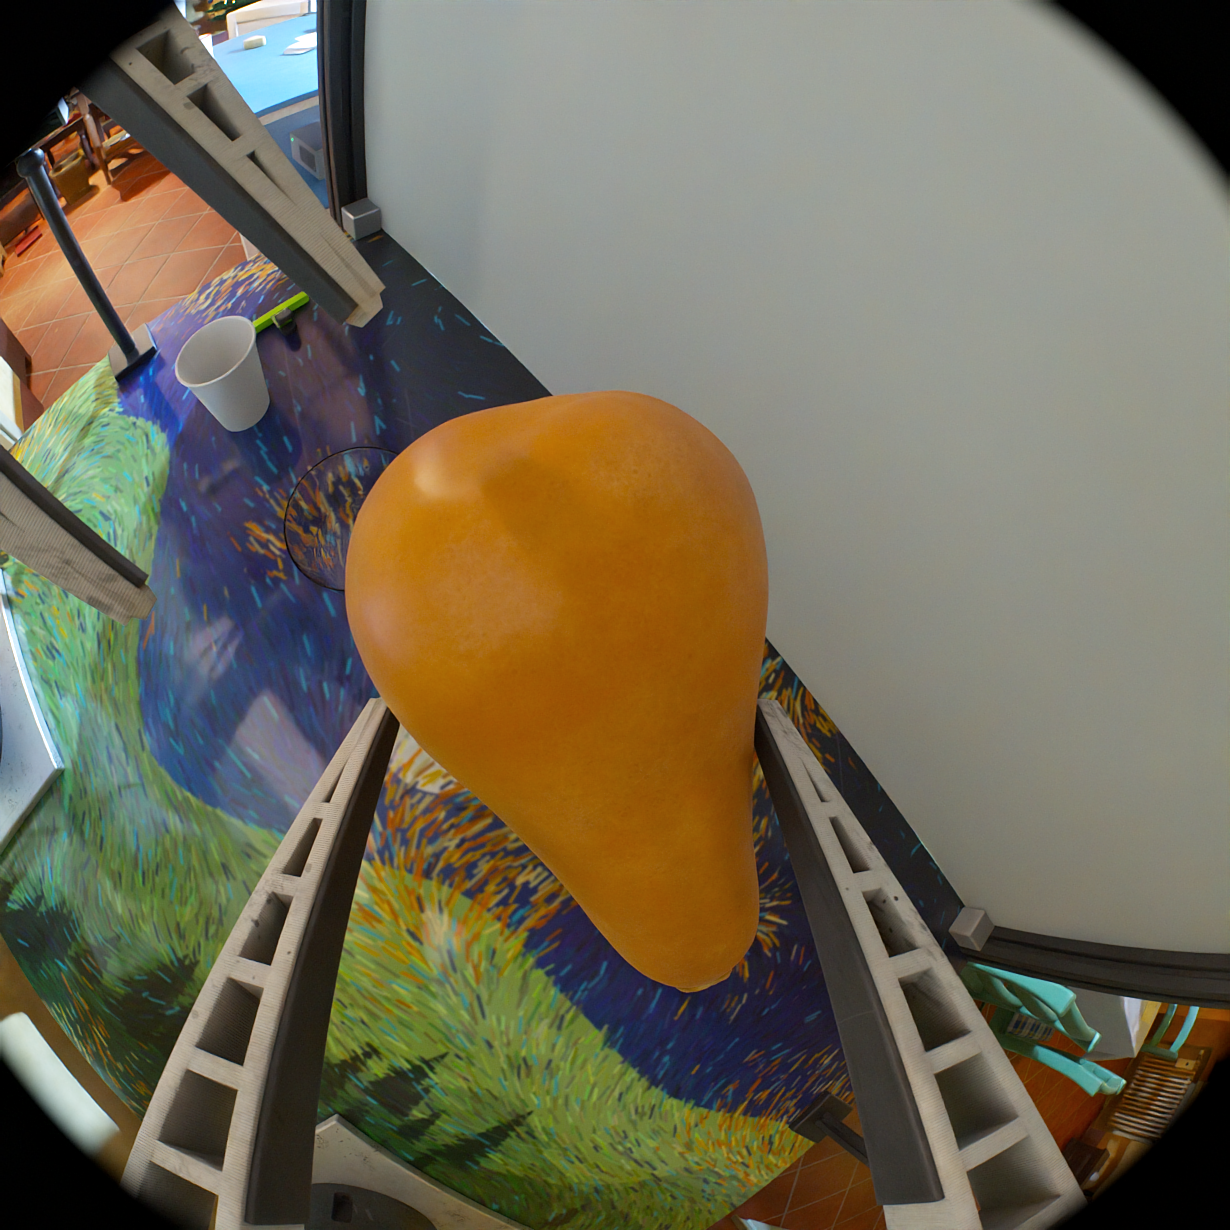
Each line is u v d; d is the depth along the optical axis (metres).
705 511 0.060
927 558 0.281
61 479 0.326
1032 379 0.166
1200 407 0.101
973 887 0.434
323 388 0.427
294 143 1.180
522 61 0.209
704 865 0.076
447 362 0.465
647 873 0.073
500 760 0.062
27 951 0.198
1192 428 0.109
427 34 0.217
